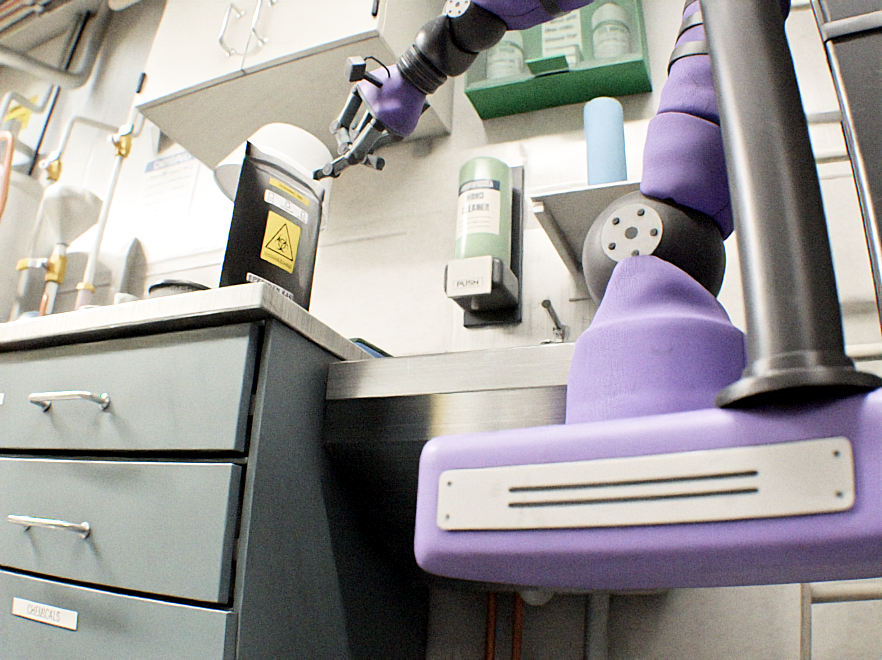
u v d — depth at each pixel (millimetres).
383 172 1467
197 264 1587
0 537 869
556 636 1043
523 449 396
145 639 726
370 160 904
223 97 1341
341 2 1222
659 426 361
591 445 376
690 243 536
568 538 366
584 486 369
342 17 1206
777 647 916
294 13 1264
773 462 321
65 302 1749
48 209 1403
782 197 364
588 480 369
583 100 1331
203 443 780
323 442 872
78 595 783
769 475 321
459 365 834
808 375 313
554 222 1097
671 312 510
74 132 2012
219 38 1267
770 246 360
